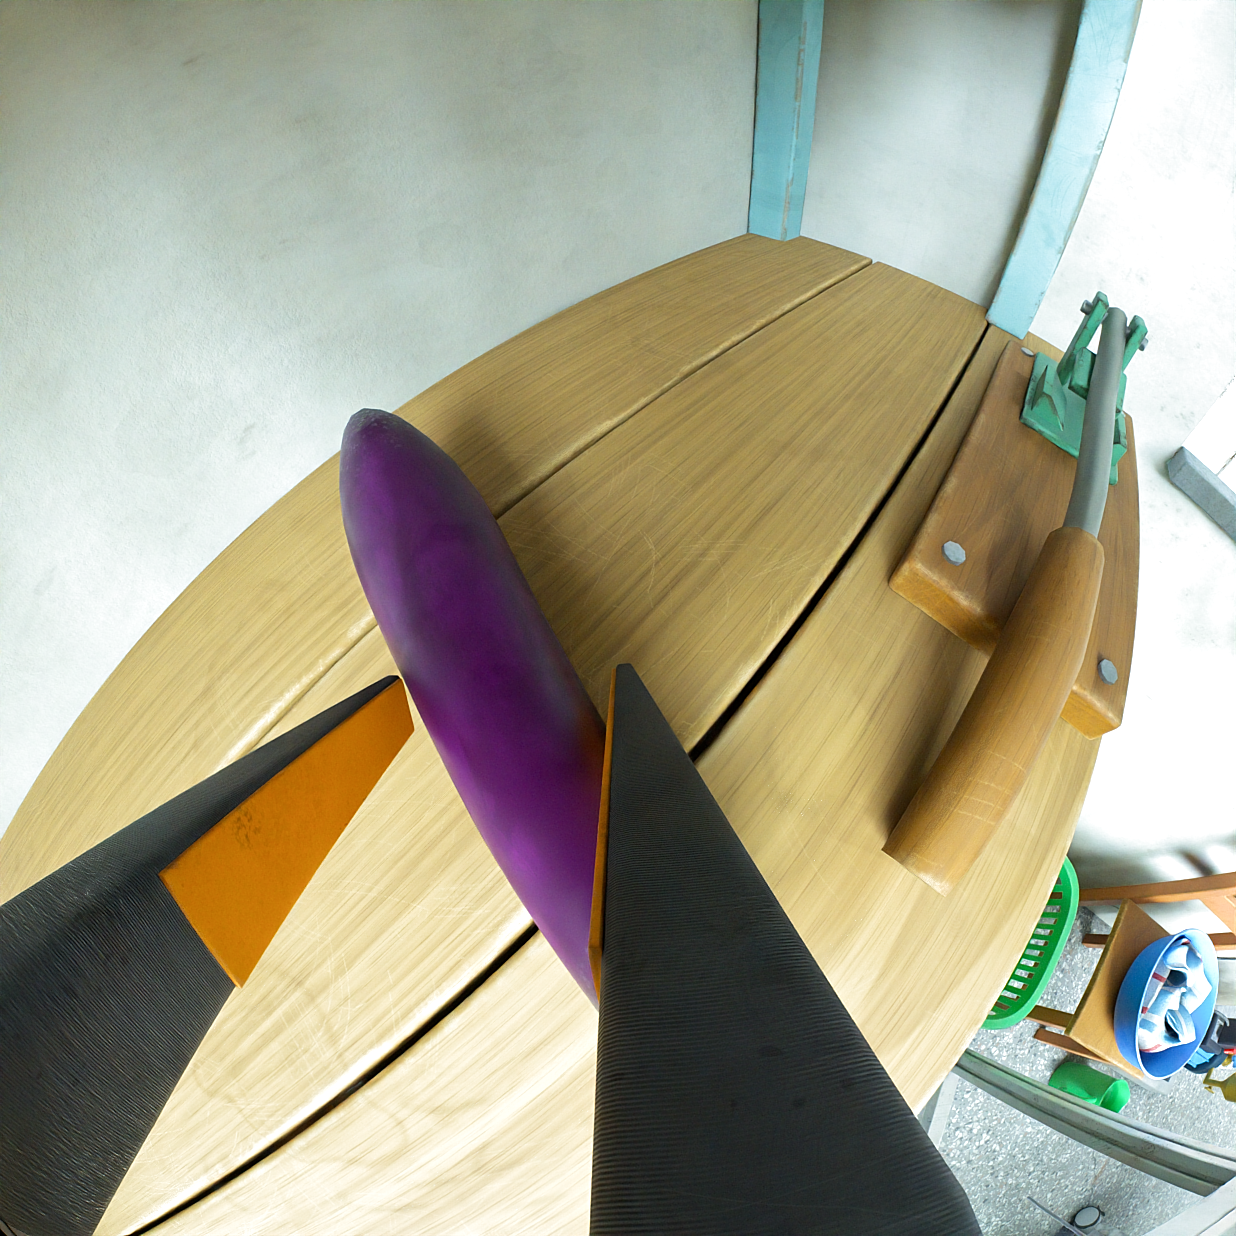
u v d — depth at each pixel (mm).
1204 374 165
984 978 86
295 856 62
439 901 111
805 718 132
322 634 156
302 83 86
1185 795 350
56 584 117
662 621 151
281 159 105
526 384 223
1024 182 187
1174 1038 218
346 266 159
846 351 229
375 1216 54
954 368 223
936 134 204
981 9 100
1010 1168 358
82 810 117
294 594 167
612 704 90
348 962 100
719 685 139
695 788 58
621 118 194
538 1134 76
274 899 54
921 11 127
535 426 205
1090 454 118
